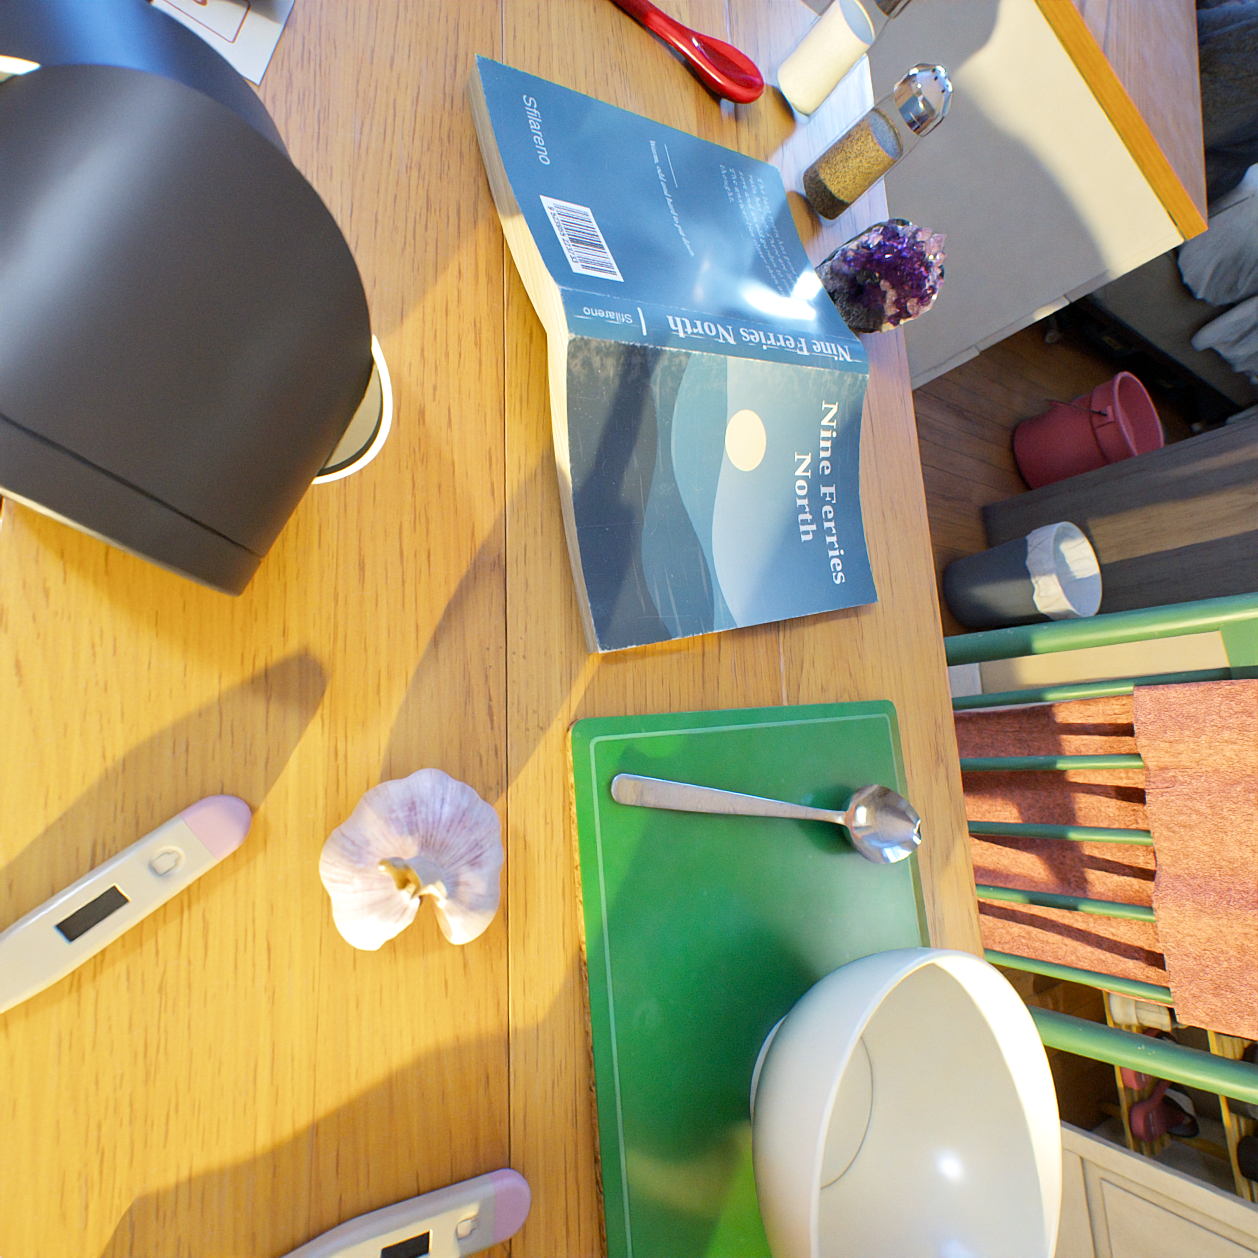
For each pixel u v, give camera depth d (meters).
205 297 0.123
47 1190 0.160
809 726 0.321
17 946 0.158
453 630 0.240
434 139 0.272
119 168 0.115
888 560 0.391
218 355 0.127
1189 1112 1.500
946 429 1.918
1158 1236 1.252
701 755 0.283
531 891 0.238
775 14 0.429
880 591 0.381
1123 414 2.060
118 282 0.116
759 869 0.289
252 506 0.146
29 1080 0.162
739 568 0.308
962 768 0.646
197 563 0.139
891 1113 0.286
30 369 0.111
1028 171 0.771
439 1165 0.207
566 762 0.255
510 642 0.251
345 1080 0.197
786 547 0.328
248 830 0.188
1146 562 1.590
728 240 0.332
